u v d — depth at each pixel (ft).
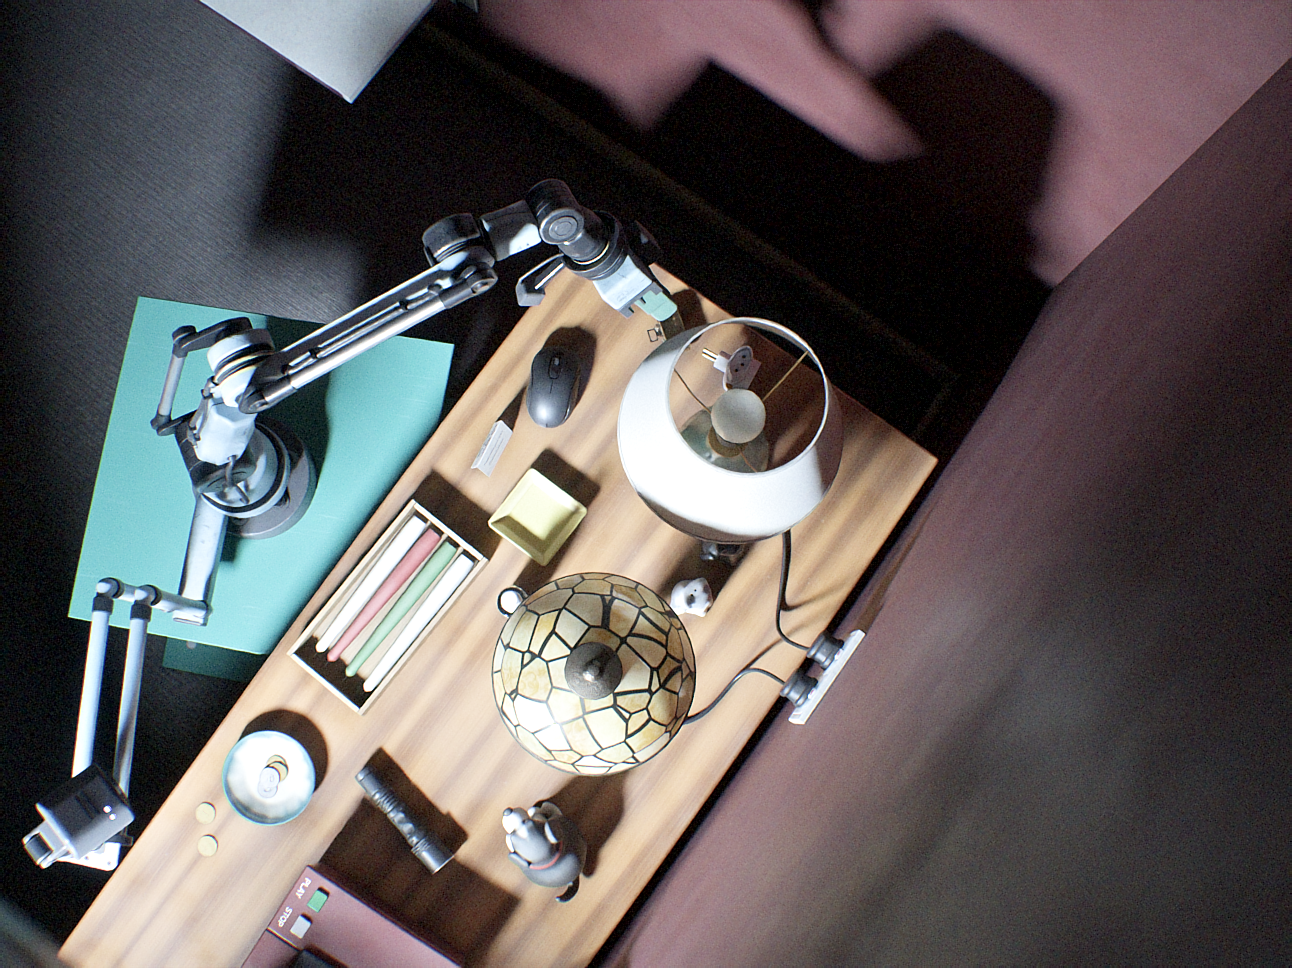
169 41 8.445
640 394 4.574
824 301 8.144
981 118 5.360
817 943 2.533
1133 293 4.002
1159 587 2.036
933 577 4.160
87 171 8.283
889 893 2.317
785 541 5.424
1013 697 2.421
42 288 8.145
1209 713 1.548
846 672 4.556
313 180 8.291
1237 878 1.225
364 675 5.302
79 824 3.920
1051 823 1.810
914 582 4.458
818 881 2.880
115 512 5.853
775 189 7.286
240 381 4.388
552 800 5.252
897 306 7.624
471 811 5.239
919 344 7.906
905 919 2.130
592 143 8.264
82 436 7.989
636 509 5.455
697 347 5.574
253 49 8.441
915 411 8.106
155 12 8.481
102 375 8.056
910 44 5.217
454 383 8.084
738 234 8.077
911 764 2.816
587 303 5.598
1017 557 3.185
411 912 5.166
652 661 4.372
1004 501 3.847
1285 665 1.431
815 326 8.184
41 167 8.284
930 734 2.837
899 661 3.759
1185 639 1.785
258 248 8.210
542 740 4.397
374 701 5.251
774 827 3.842
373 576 5.312
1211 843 1.325
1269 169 3.188
